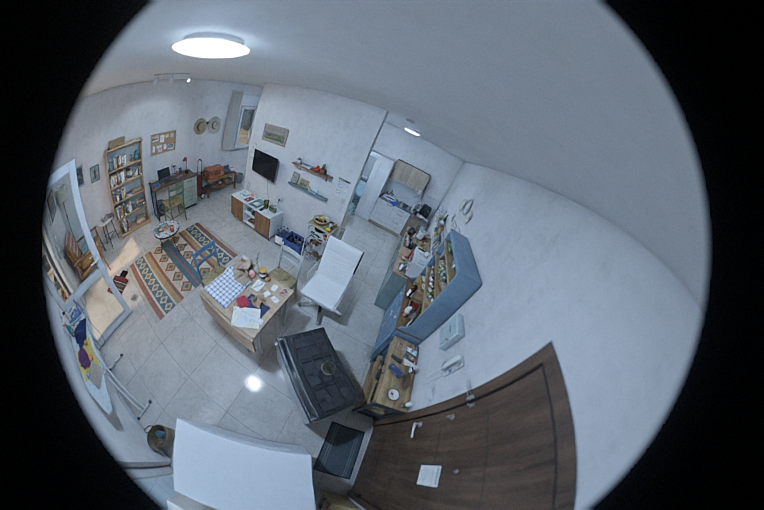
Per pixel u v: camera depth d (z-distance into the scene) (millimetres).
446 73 441
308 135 2581
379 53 471
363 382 2127
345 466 1154
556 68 129
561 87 163
